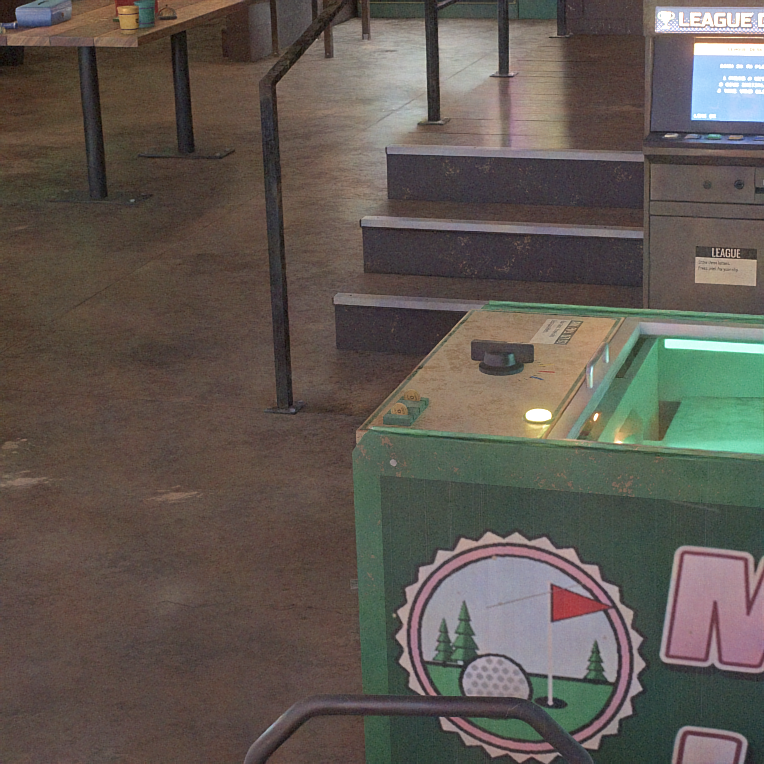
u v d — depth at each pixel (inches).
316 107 397.41
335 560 173.24
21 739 143.31
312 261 276.15
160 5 333.50
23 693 150.45
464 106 275.13
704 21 184.43
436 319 229.44
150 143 366.47
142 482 193.78
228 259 279.04
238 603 165.15
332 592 166.63
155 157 353.26
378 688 104.64
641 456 95.28
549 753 102.52
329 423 208.87
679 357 118.09
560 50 322.99
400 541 101.19
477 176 246.17
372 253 242.16
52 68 462.83
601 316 119.25
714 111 188.39
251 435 206.07
